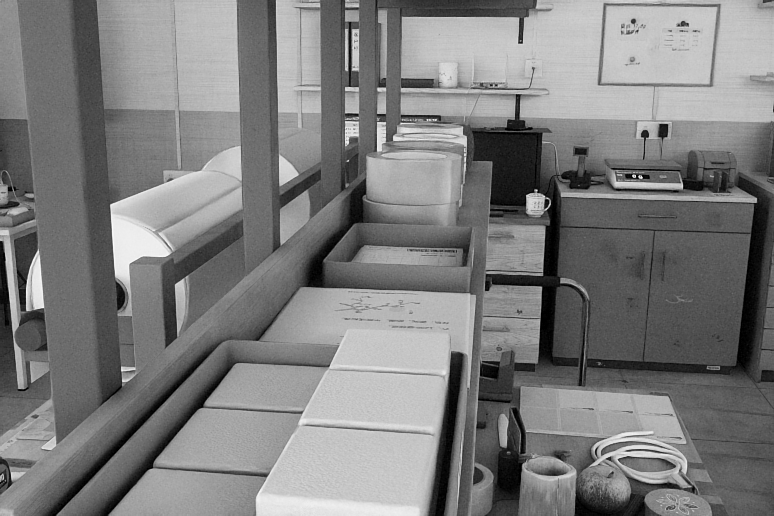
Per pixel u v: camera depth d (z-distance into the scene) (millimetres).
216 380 504
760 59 4282
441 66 4280
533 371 4121
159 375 440
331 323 651
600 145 4474
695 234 3926
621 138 4453
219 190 1119
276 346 518
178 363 466
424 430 372
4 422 3499
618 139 4456
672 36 4295
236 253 1061
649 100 4392
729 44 4283
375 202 951
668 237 3944
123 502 356
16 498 316
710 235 3919
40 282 912
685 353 4061
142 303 751
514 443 1414
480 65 4453
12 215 3669
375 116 1278
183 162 4769
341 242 840
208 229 992
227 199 1110
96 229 392
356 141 1833
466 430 495
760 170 4406
